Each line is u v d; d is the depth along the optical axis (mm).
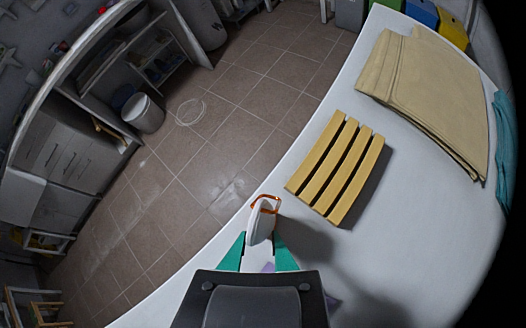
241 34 1647
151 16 1164
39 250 1132
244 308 52
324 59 1158
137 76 1722
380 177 164
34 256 1640
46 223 1118
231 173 1108
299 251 174
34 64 980
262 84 1289
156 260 1043
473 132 70
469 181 72
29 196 909
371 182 167
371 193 163
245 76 1385
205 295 77
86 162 1200
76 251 1362
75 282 1210
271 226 159
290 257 119
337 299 126
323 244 166
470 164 68
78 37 1034
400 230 125
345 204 157
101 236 1308
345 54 1097
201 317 63
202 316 63
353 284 127
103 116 1194
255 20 1675
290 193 207
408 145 155
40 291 983
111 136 1584
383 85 176
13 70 857
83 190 1284
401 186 145
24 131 748
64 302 1148
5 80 835
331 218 158
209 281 87
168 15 1165
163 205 1201
